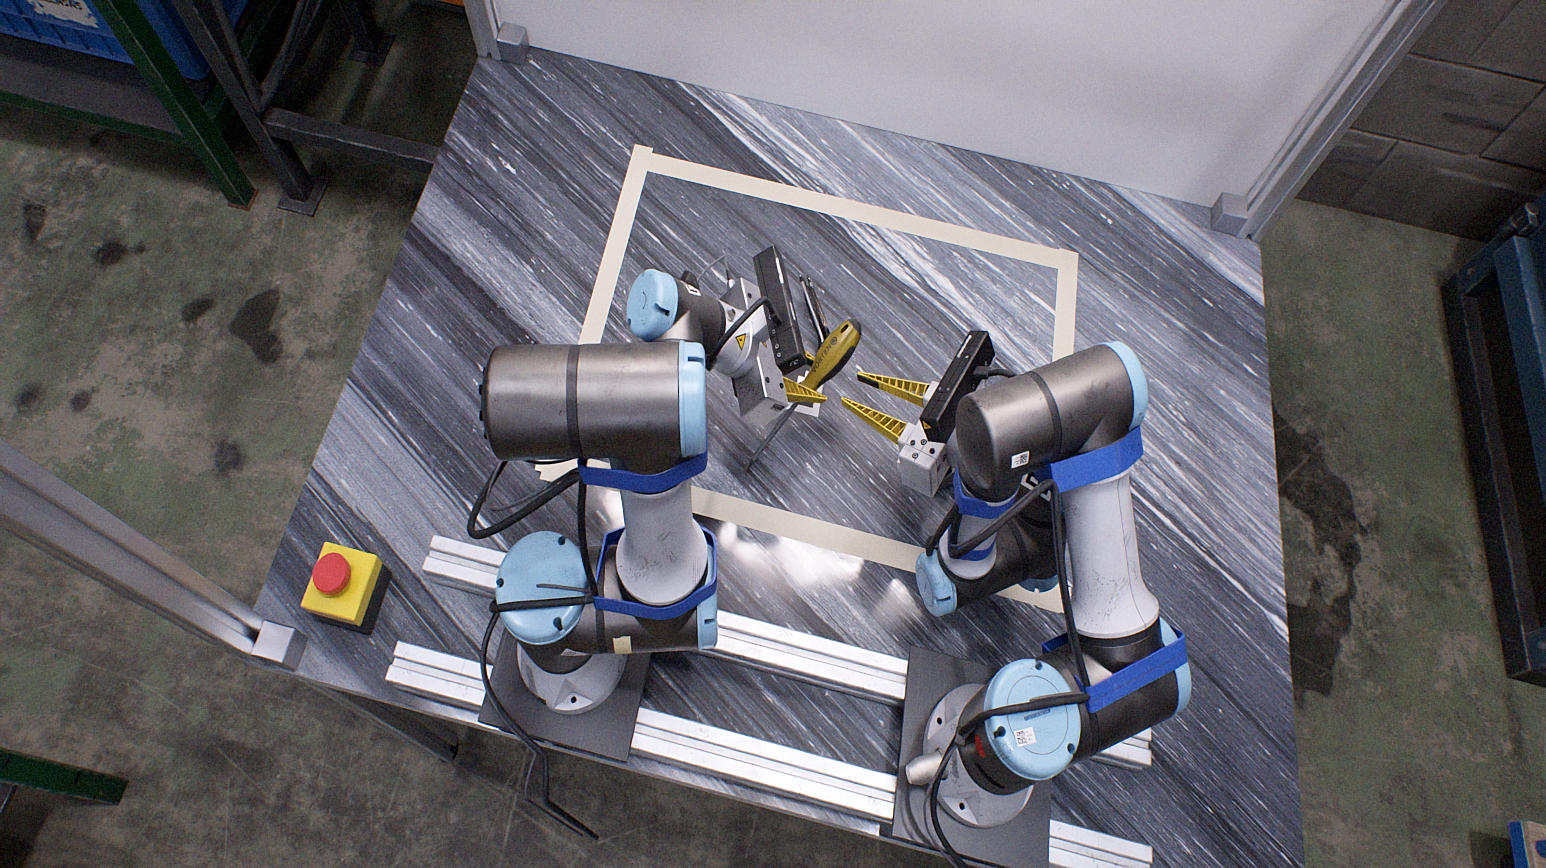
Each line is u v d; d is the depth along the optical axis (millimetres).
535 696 920
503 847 1581
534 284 1201
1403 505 1952
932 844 908
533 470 1095
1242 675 1044
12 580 1717
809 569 1065
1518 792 1721
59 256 2006
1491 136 2018
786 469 1115
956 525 820
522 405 609
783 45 1260
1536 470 1861
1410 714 1770
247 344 1946
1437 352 2118
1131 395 749
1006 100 1249
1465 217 2214
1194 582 1087
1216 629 1065
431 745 1501
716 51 1296
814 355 1182
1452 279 2151
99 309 1959
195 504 1797
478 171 1271
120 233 2039
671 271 1222
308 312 1986
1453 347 2111
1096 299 1244
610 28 1307
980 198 1303
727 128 1328
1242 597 1083
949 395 878
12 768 1332
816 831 1622
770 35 1251
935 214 1287
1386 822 1685
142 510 1786
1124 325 1230
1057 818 970
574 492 1087
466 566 1002
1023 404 732
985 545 851
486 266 1208
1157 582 1084
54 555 712
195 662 1676
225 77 1788
